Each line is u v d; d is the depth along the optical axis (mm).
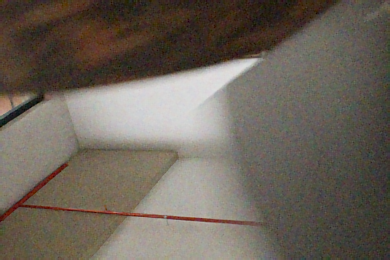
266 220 67
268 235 68
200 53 188
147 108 7056
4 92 200
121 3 180
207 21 185
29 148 6898
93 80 190
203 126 6845
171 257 5255
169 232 5642
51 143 7261
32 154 6946
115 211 5971
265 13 190
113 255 5456
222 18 186
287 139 50
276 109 51
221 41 189
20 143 6760
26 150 6851
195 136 6952
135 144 7372
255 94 58
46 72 191
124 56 186
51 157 7262
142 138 7286
